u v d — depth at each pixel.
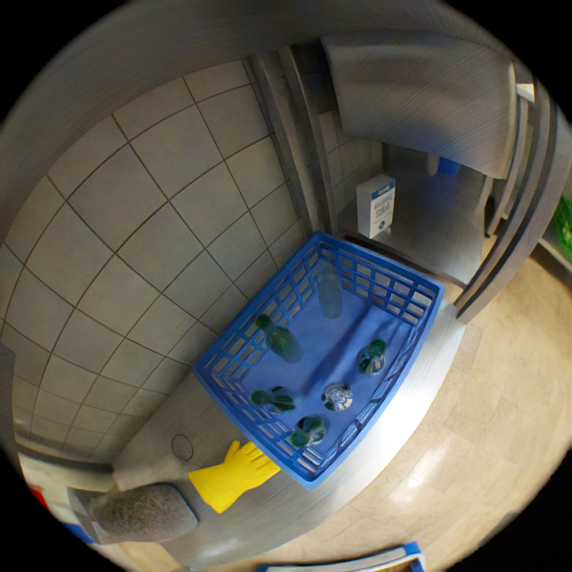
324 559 0.187
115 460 0.387
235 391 0.401
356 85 0.264
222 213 0.442
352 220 0.727
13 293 0.117
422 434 0.421
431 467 0.336
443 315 0.440
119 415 0.413
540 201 0.096
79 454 0.266
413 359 0.251
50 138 0.058
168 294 0.429
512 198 0.547
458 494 0.210
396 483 0.349
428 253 0.556
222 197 0.420
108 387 0.364
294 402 0.436
